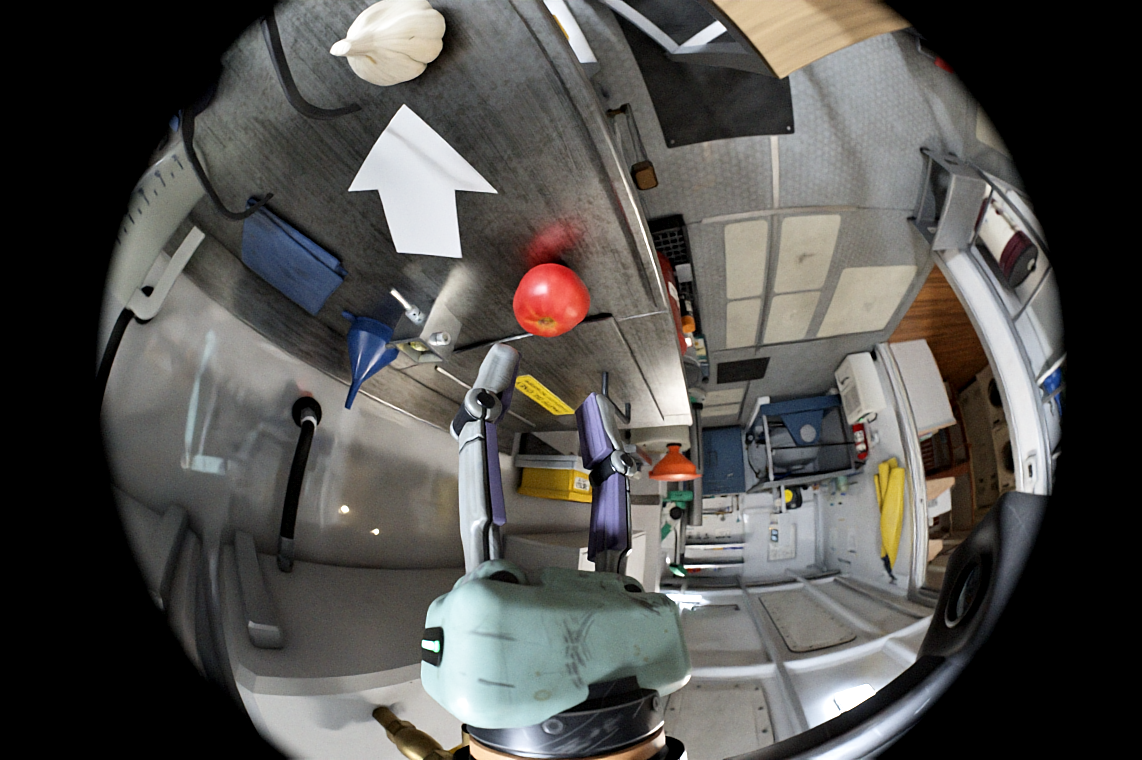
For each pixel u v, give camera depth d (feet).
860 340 4.646
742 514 9.392
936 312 2.985
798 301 4.113
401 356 1.331
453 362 1.297
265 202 0.377
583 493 2.493
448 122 0.380
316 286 0.782
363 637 0.447
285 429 0.850
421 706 0.336
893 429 3.992
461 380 1.487
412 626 0.646
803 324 4.627
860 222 2.371
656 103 1.911
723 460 9.883
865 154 1.512
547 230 0.649
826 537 7.092
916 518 2.567
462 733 0.184
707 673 2.421
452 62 0.261
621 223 0.613
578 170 0.497
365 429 1.286
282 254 0.602
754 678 1.986
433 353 0.986
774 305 4.339
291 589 0.461
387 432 1.419
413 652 0.486
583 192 0.546
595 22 1.153
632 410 1.676
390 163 0.440
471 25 0.195
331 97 0.238
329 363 1.086
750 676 2.065
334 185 0.455
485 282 0.830
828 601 3.632
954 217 0.945
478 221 0.624
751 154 2.186
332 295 0.872
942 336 3.469
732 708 1.425
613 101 1.959
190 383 0.387
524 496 2.570
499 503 0.192
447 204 0.568
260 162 0.283
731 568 8.524
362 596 0.712
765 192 2.570
